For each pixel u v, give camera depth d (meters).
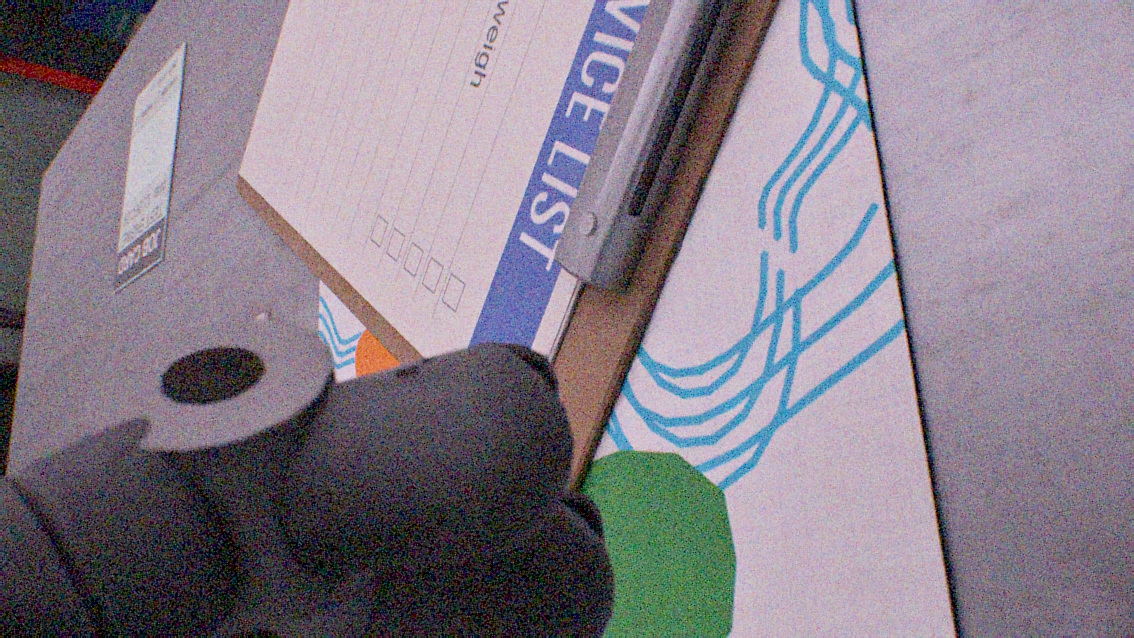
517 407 0.100
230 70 0.553
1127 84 0.167
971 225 0.186
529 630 0.119
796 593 0.202
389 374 0.104
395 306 0.341
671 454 0.236
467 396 0.099
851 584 0.192
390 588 0.120
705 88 0.239
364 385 0.100
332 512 0.096
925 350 0.189
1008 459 0.173
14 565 0.081
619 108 0.243
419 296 0.329
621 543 0.244
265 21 0.520
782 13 0.230
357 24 0.405
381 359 0.357
